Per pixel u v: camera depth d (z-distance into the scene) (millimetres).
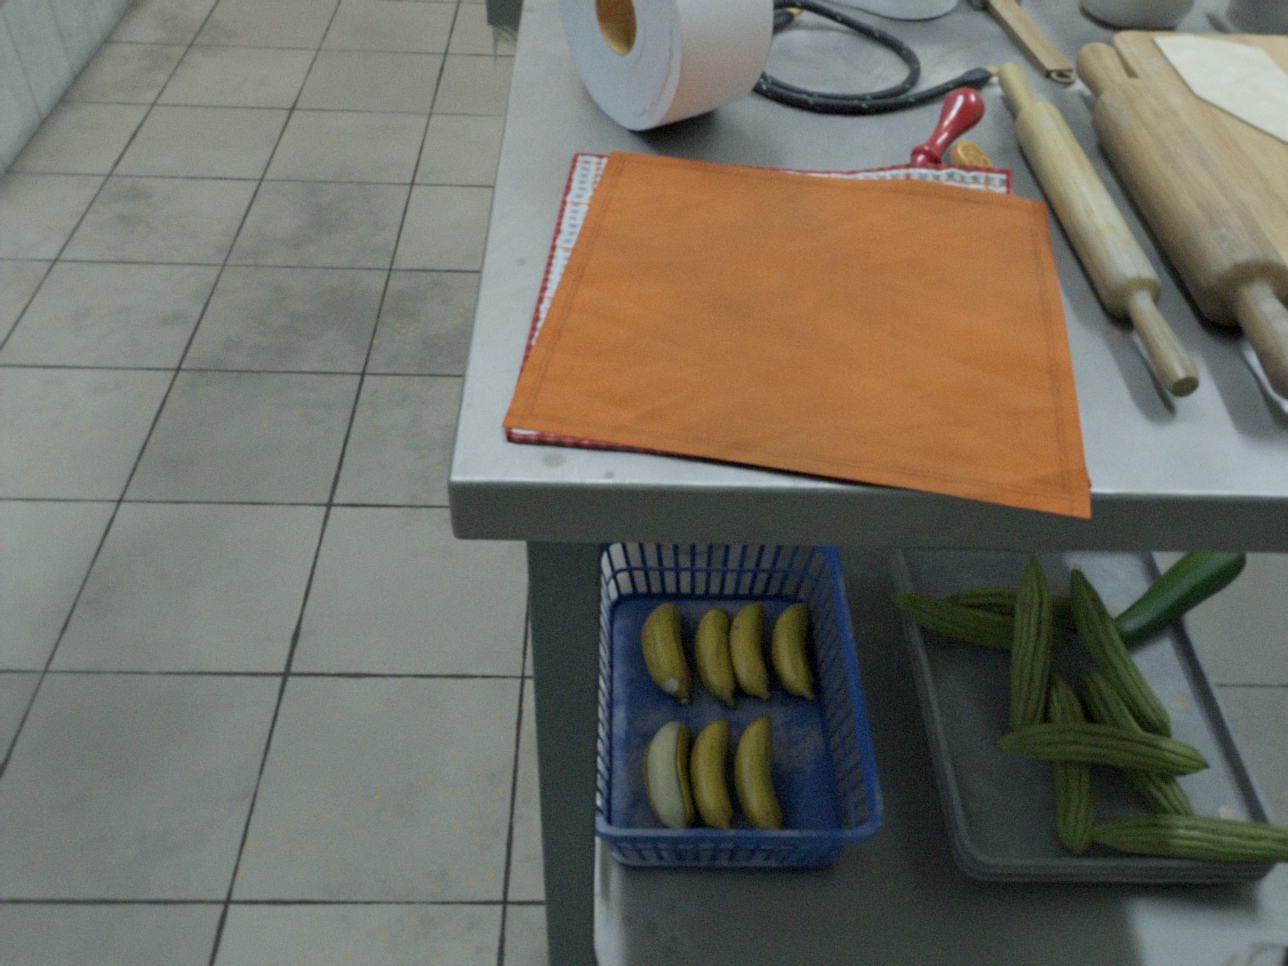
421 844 1304
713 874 1061
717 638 1207
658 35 678
